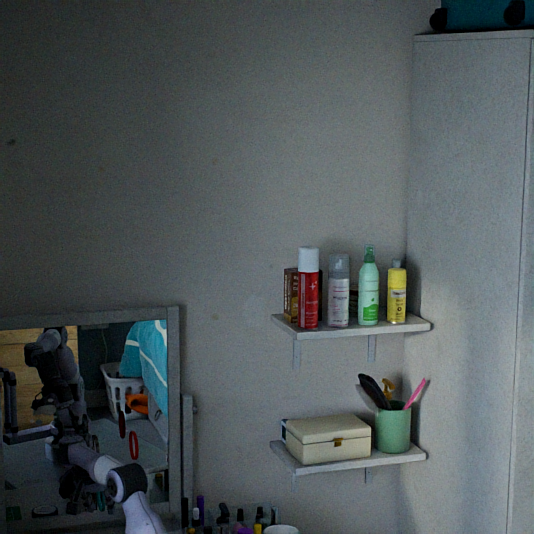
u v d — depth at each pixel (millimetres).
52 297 2472
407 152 2691
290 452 2622
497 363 2309
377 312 2549
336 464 2563
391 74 2638
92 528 2607
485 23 2332
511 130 2202
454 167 2448
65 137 2415
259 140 2561
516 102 2178
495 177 2274
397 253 2734
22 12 2336
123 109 2445
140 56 2435
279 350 2679
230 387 2655
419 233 2641
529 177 2152
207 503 2693
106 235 2486
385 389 2735
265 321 2652
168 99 2473
